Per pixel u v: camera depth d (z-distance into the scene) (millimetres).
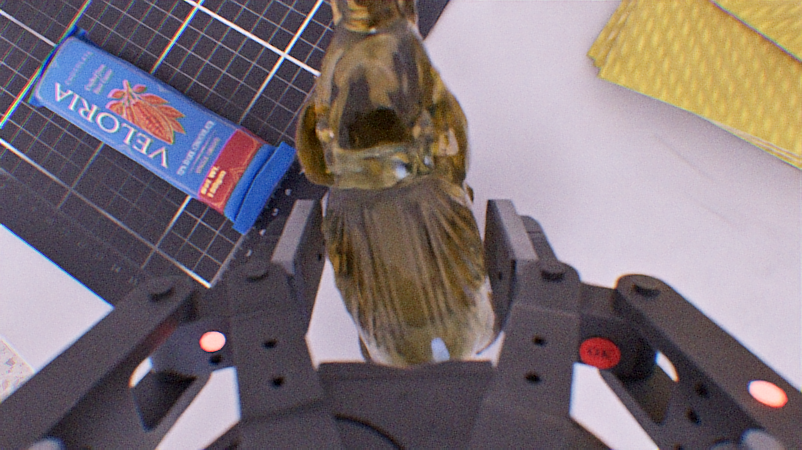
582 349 112
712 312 190
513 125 211
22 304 225
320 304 209
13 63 243
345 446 74
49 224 226
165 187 222
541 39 216
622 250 198
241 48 229
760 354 186
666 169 201
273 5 231
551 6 218
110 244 221
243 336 87
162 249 218
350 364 91
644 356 109
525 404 73
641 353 108
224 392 208
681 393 92
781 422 77
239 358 82
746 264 191
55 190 229
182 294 106
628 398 108
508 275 122
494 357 197
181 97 205
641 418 104
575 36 214
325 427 67
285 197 215
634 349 108
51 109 214
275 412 72
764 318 188
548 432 66
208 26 233
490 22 220
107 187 226
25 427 76
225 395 207
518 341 85
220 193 195
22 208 229
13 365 1081
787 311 187
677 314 100
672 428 96
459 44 220
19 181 232
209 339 108
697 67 187
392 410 80
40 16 245
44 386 83
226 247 214
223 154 196
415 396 83
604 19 214
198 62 231
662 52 190
